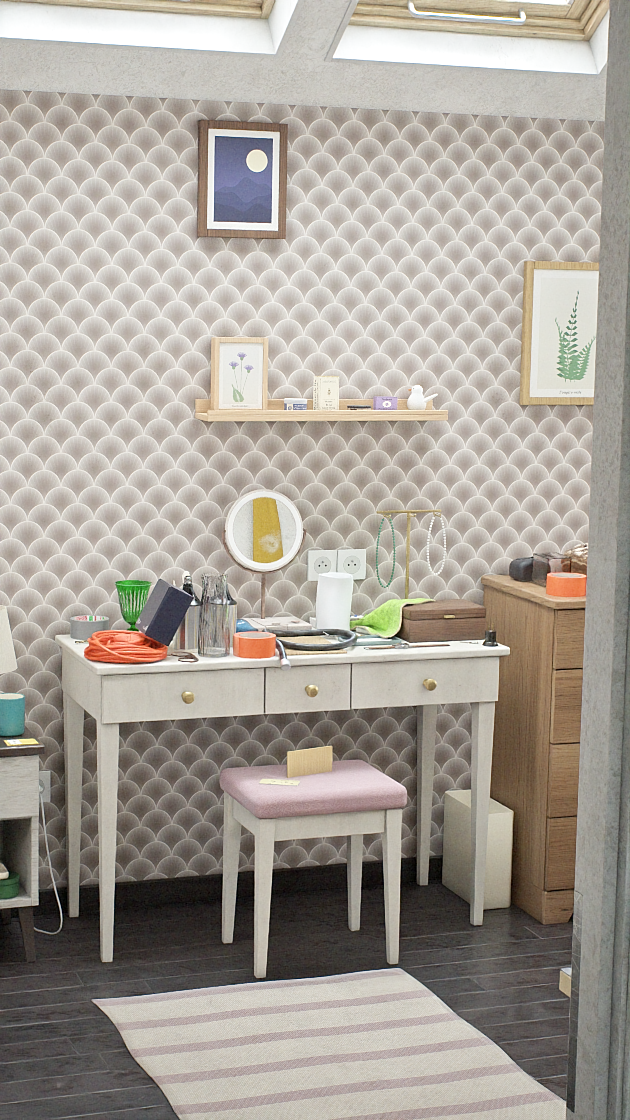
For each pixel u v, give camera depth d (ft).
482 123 17.783
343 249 17.497
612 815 6.002
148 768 17.535
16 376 16.662
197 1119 13.134
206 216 16.962
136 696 15.831
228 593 16.507
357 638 16.721
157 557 17.299
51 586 17.011
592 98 17.841
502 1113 13.328
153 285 16.957
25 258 16.553
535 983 15.887
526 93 17.601
